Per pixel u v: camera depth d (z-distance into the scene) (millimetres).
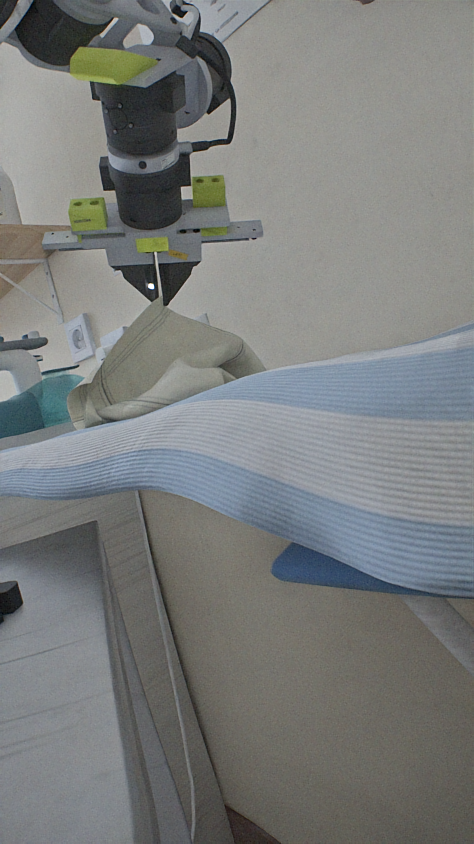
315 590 708
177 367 435
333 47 554
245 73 647
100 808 90
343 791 729
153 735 358
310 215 615
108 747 109
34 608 222
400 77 508
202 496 159
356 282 586
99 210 439
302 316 647
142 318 513
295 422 137
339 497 122
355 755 701
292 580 168
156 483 183
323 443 128
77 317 1025
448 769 594
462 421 109
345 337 608
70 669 154
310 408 136
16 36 368
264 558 770
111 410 447
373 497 115
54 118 986
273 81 619
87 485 225
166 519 938
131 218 448
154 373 517
